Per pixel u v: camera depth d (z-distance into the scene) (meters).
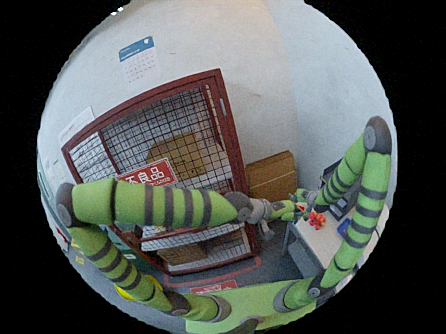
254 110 1.230
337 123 0.838
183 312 0.238
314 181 1.363
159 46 0.841
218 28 0.857
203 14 0.763
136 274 0.228
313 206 0.464
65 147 0.479
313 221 0.673
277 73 1.117
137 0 0.409
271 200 1.508
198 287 1.067
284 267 1.053
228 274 1.160
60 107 0.717
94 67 0.730
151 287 0.239
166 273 1.141
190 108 1.119
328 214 0.691
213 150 1.120
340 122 0.801
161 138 1.167
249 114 1.237
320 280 0.207
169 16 0.710
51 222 1.018
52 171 0.914
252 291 0.401
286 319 0.185
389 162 0.107
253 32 0.910
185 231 0.882
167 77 0.975
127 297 0.662
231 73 1.059
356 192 0.531
